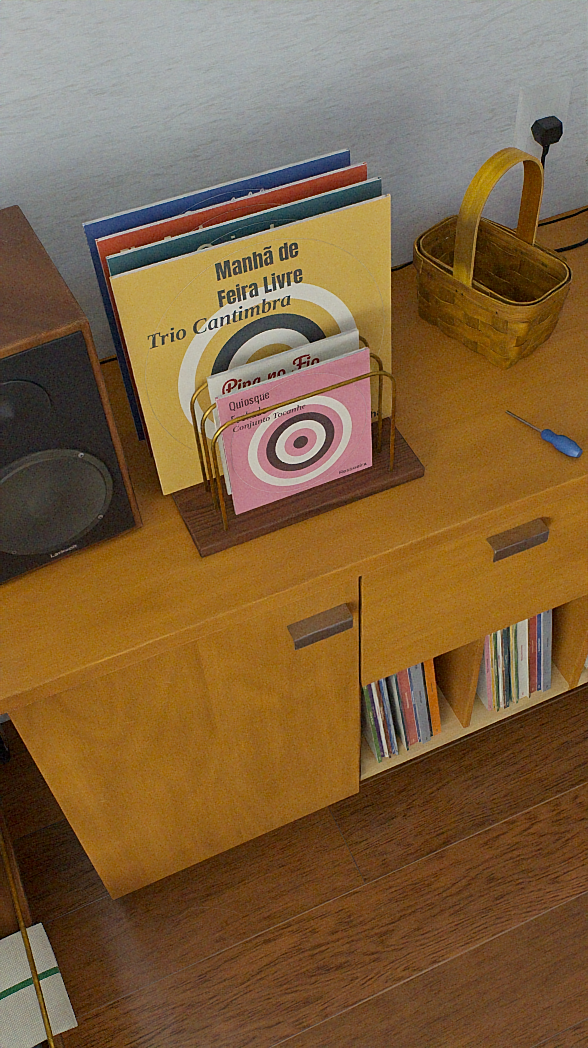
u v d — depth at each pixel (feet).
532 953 5.388
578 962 5.349
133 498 3.883
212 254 3.406
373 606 4.258
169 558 3.947
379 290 3.805
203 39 3.834
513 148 4.084
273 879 5.702
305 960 5.421
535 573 4.635
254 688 4.344
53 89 3.740
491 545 4.208
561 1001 5.234
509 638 5.278
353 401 3.828
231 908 5.612
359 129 4.399
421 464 4.116
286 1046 5.163
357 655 4.507
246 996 5.322
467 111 4.563
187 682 4.090
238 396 3.579
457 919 5.517
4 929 4.811
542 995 5.256
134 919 5.600
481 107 4.579
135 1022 5.269
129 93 3.867
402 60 4.244
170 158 4.131
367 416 3.914
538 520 4.278
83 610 3.811
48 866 5.813
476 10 4.218
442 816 5.886
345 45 4.089
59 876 5.773
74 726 3.983
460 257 4.239
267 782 5.070
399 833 5.835
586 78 4.704
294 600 3.899
